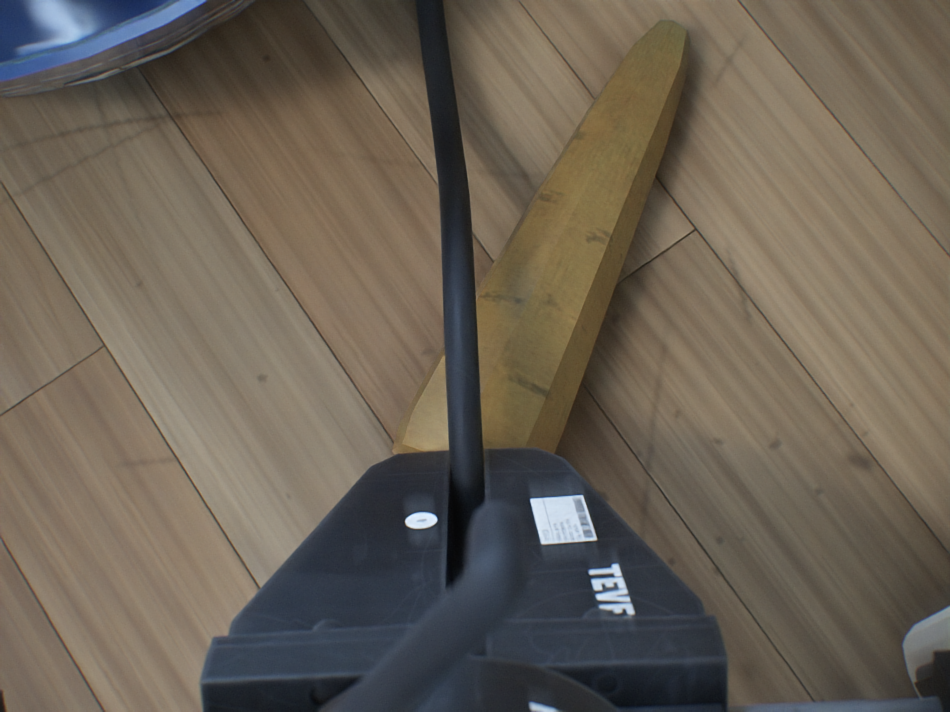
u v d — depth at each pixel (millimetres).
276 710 223
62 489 350
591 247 332
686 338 349
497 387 318
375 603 251
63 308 361
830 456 340
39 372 358
